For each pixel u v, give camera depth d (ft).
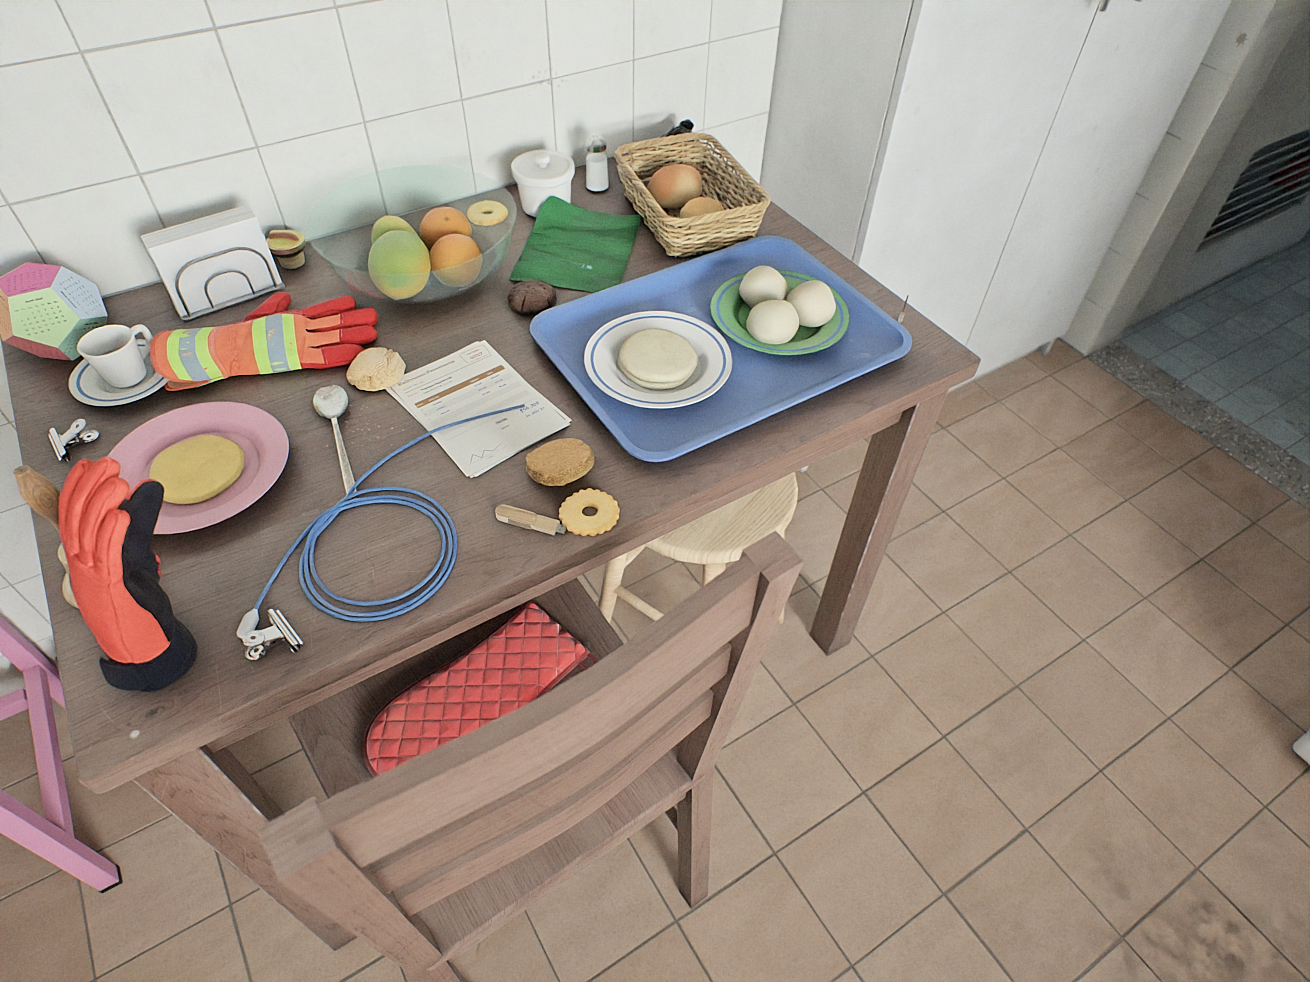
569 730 1.861
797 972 4.215
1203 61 5.764
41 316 3.264
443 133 4.102
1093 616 5.671
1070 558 5.996
